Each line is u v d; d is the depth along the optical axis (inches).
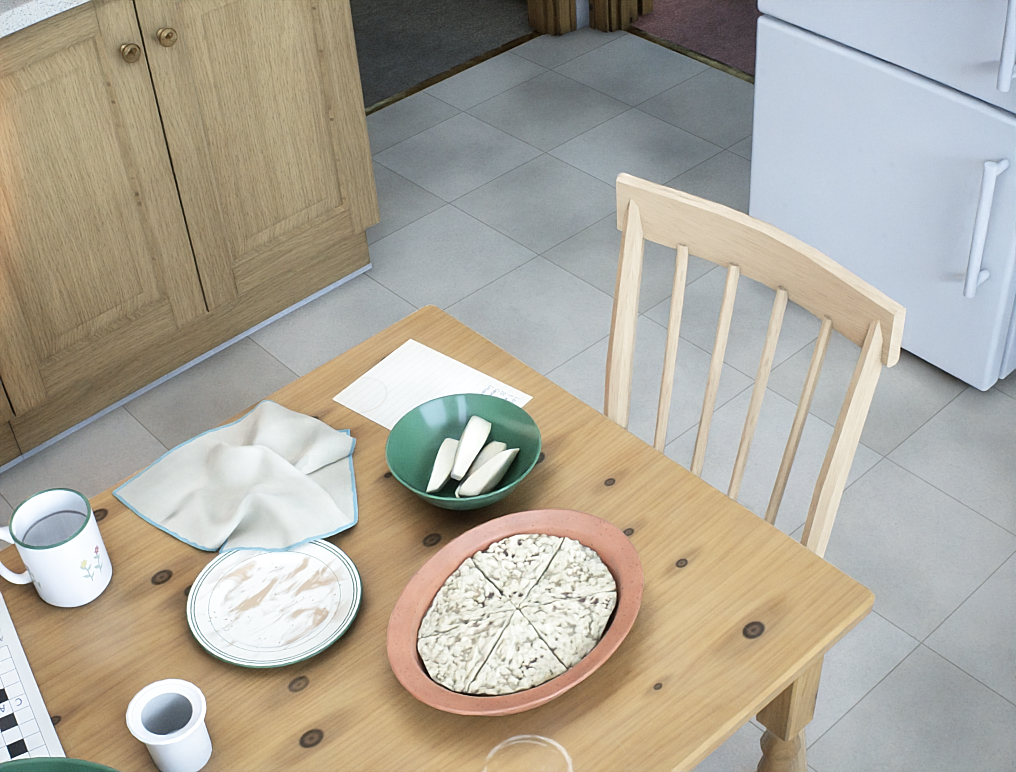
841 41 92.78
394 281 117.11
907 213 95.86
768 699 47.29
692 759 45.33
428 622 48.88
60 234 93.42
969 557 88.80
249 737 47.21
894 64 91.10
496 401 56.51
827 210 101.99
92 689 49.24
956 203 91.86
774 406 101.61
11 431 101.43
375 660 49.47
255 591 52.05
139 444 103.74
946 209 92.83
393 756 46.22
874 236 99.51
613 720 46.67
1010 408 99.37
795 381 103.55
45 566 50.44
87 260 95.97
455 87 142.54
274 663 48.85
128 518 55.92
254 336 112.81
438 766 45.78
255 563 53.01
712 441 99.30
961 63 85.70
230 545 53.45
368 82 144.90
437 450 56.73
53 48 86.21
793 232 106.06
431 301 114.56
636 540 52.97
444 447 55.84
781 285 58.85
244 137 100.15
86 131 90.94
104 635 51.20
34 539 52.69
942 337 99.01
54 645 50.96
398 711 47.66
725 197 123.20
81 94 89.31
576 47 147.56
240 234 104.40
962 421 98.75
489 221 122.94
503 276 116.47
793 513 93.25
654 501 54.47
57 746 47.15
